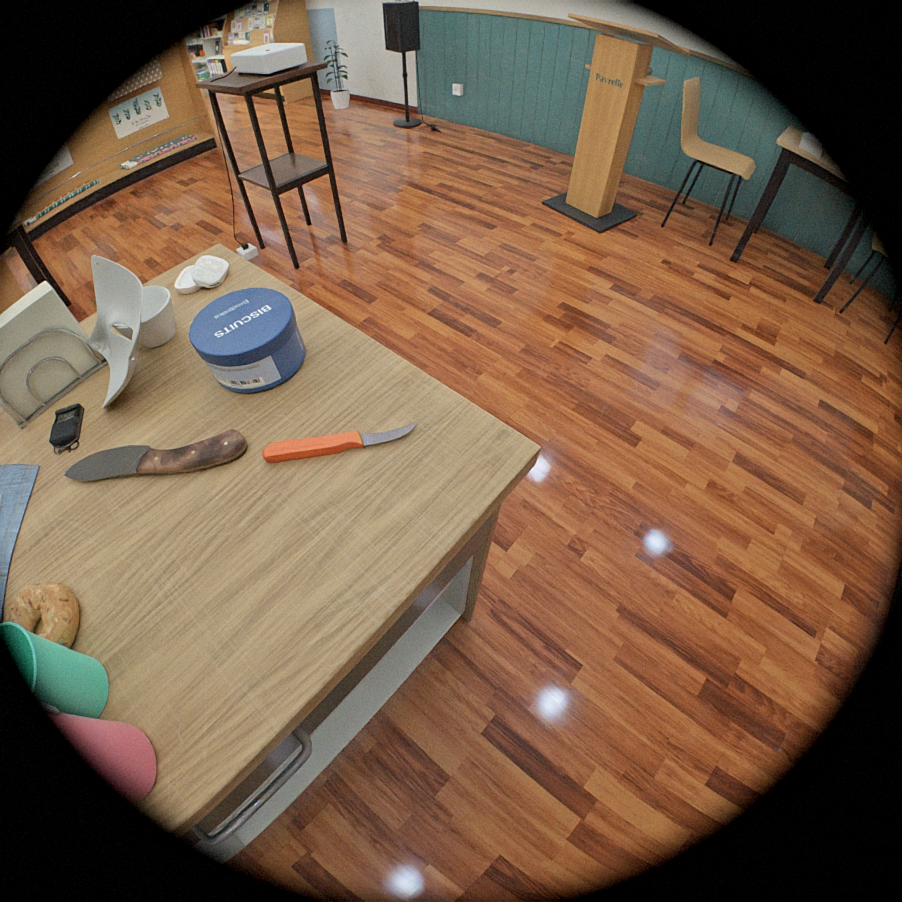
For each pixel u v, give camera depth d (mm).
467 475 432
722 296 2084
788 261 2320
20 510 405
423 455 447
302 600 361
